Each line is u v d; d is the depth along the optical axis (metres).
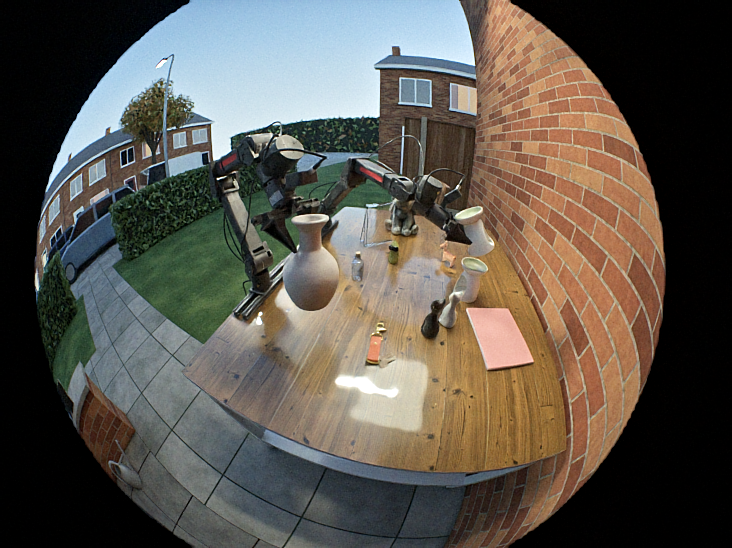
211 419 0.902
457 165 3.378
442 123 3.047
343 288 0.722
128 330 1.310
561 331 0.476
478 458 0.256
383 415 0.372
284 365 0.470
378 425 0.353
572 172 0.419
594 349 0.273
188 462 0.605
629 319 0.138
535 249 0.766
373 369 0.469
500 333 0.520
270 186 0.395
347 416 0.371
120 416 0.521
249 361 0.470
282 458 0.792
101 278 2.010
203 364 0.440
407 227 1.066
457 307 0.638
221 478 0.599
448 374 0.443
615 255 0.230
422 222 1.263
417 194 0.580
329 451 0.306
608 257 0.266
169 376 1.070
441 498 0.560
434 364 0.471
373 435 0.335
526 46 0.276
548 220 0.648
